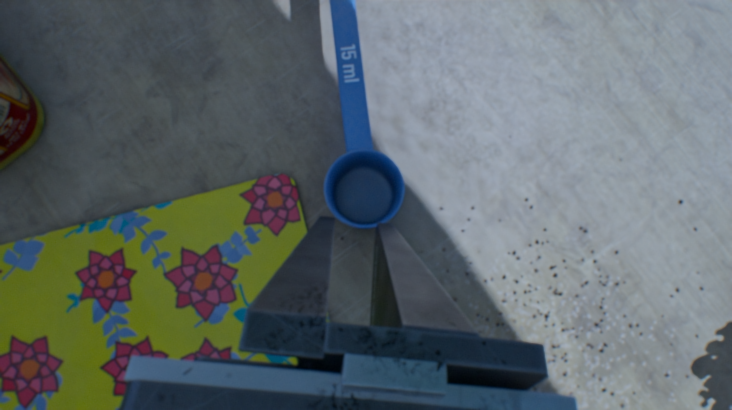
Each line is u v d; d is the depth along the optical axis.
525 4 0.271
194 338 0.242
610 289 0.251
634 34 0.270
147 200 0.252
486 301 0.249
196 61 0.263
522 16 0.270
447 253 0.252
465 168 0.258
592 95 0.265
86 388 0.238
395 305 0.133
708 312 0.251
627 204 0.257
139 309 0.243
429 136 0.260
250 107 0.260
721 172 0.261
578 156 0.260
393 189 0.250
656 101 0.265
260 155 0.257
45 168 0.253
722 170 0.261
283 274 0.140
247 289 0.245
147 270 0.245
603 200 0.257
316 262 0.152
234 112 0.259
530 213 0.256
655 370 0.246
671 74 0.267
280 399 0.105
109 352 0.240
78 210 0.251
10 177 0.252
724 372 0.247
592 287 0.251
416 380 0.107
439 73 0.265
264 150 0.257
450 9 0.270
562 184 0.258
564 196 0.257
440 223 0.254
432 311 0.128
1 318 0.240
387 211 0.250
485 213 0.255
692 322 0.250
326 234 0.183
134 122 0.258
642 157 0.261
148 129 0.257
